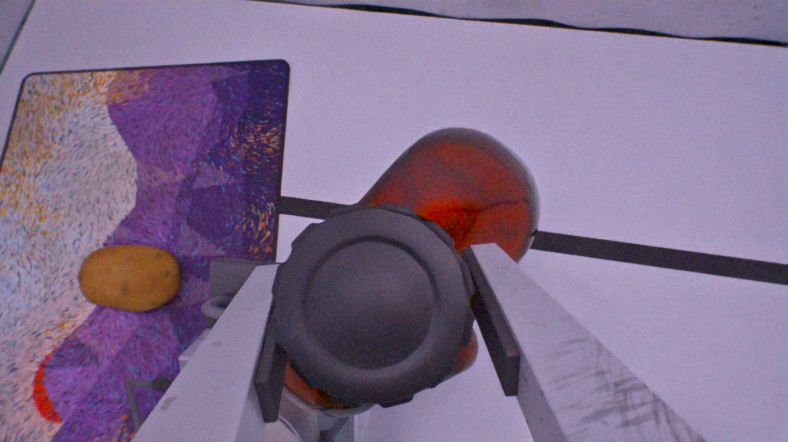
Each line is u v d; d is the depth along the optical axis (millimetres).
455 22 546
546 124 497
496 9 528
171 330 467
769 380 406
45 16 609
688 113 485
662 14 494
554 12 522
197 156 523
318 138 518
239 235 490
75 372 464
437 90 522
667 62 505
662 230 452
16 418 456
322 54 551
